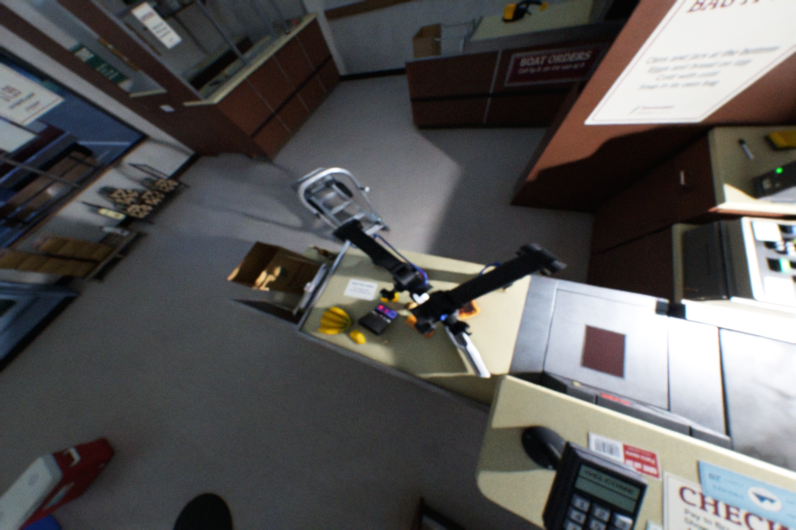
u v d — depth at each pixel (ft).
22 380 7.321
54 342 7.824
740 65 2.356
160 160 10.655
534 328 2.328
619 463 1.002
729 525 1.138
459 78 6.331
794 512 1.112
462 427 4.135
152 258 8.789
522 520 3.442
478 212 6.262
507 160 6.908
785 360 1.810
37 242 7.677
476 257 5.645
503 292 2.570
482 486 1.409
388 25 9.266
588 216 5.467
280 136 9.998
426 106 7.493
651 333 2.087
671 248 2.939
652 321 2.127
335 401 4.842
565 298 2.392
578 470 0.990
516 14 5.383
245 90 8.122
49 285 8.769
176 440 5.244
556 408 1.500
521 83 6.016
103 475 5.257
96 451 5.299
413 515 3.744
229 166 10.819
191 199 10.199
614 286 3.708
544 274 1.387
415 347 2.512
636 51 2.469
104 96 8.616
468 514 3.603
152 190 10.321
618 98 2.954
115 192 8.731
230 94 7.743
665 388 1.895
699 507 1.184
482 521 3.533
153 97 8.006
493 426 1.532
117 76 8.724
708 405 1.792
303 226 7.645
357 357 2.532
